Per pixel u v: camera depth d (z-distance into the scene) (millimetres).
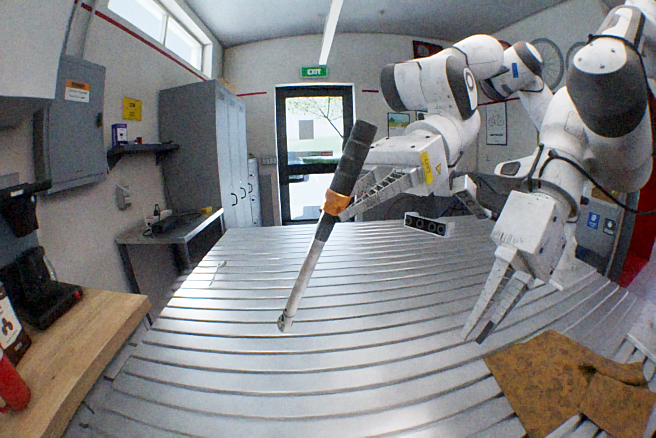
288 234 973
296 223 3520
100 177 795
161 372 293
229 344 385
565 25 1002
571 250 465
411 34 2672
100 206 887
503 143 2583
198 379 296
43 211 516
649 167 75
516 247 189
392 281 592
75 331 316
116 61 839
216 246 856
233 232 1012
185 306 488
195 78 1935
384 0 1838
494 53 358
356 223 1089
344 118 3176
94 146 733
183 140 1466
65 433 124
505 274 208
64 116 521
